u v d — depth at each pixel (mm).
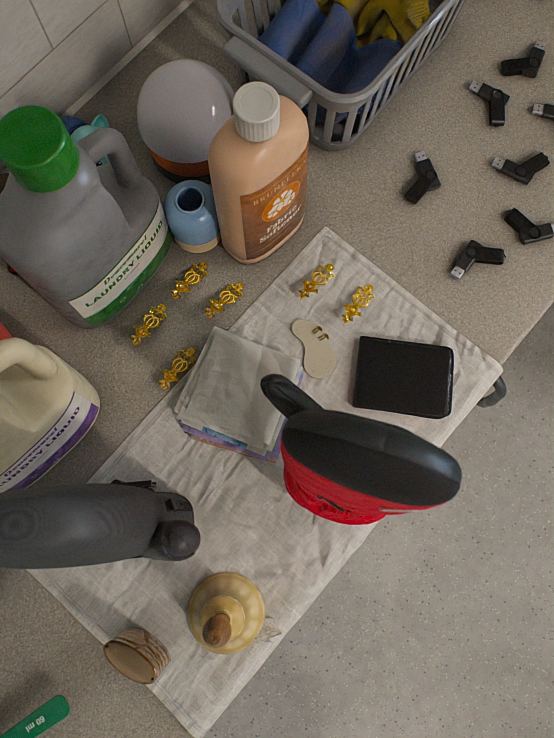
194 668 713
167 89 732
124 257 706
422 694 1540
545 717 1529
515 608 1581
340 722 1527
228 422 754
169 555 505
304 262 816
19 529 411
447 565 1603
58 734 700
